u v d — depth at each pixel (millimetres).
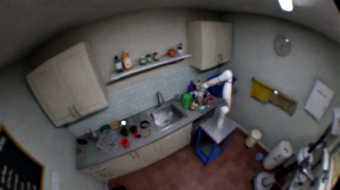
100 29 965
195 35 1351
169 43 1454
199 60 1503
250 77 1543
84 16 601
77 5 354
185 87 1991
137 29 1168
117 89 1415
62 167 702
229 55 1707
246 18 1134
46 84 655
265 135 1444
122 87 1438
